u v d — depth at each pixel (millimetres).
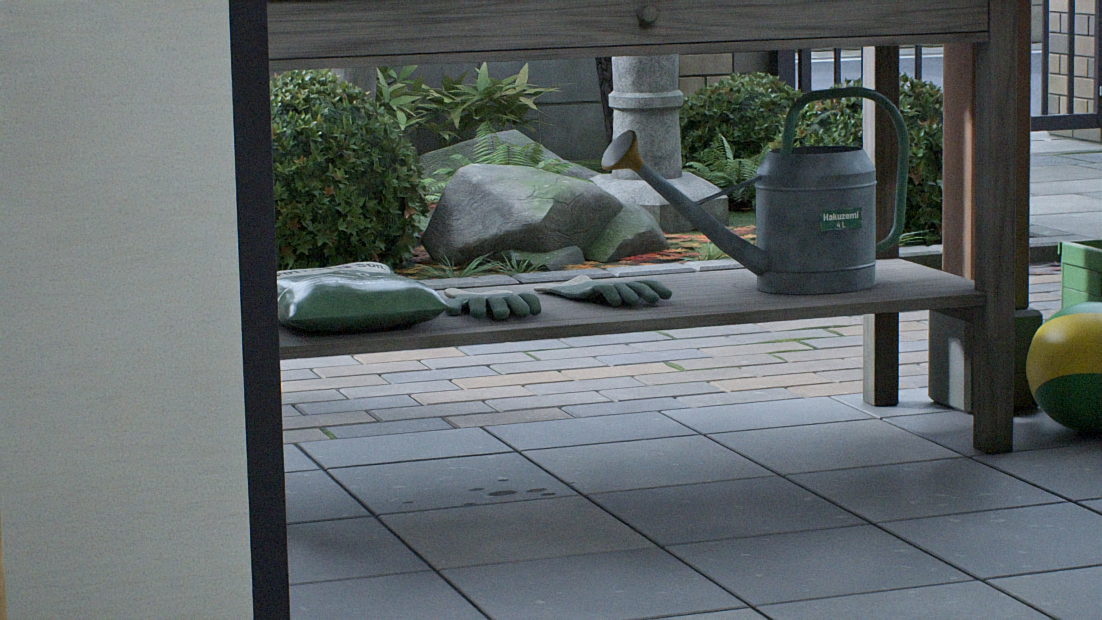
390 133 5311
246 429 1620
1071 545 3173
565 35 3391
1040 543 3186
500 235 5386
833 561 3124
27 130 1546
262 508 1631
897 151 3992
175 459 1607
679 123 6660
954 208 3986
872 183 3698
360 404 4154
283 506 1635
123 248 1576
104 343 1581
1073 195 6759
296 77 5370
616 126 6059
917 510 3368
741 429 3900
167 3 1562
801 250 3660
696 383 4269
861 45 3533
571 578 3070
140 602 1614
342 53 3297
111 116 1561
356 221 5213
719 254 5430
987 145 3622
